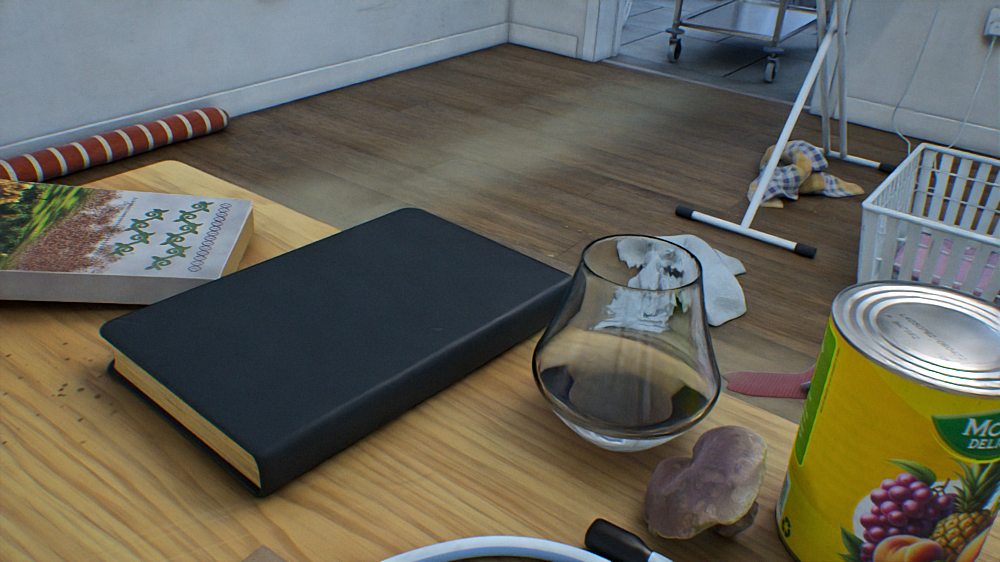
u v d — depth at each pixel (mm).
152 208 534
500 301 457
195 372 387
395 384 391
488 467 378
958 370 283
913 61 3093
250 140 2774
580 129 3050
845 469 307
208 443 376
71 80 2469
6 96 2338
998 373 283
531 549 330
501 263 495
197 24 2741
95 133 2568
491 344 439
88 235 497
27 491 350
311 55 3169
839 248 2303
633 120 3174
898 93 3162
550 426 406
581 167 2724
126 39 2564
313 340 415
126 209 529
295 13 3045
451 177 2592
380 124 2980
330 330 423
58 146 2439
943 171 2305
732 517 314
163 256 484
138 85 2645
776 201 2558
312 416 364
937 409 277
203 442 378
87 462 367
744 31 3716
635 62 3922
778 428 414
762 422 417
